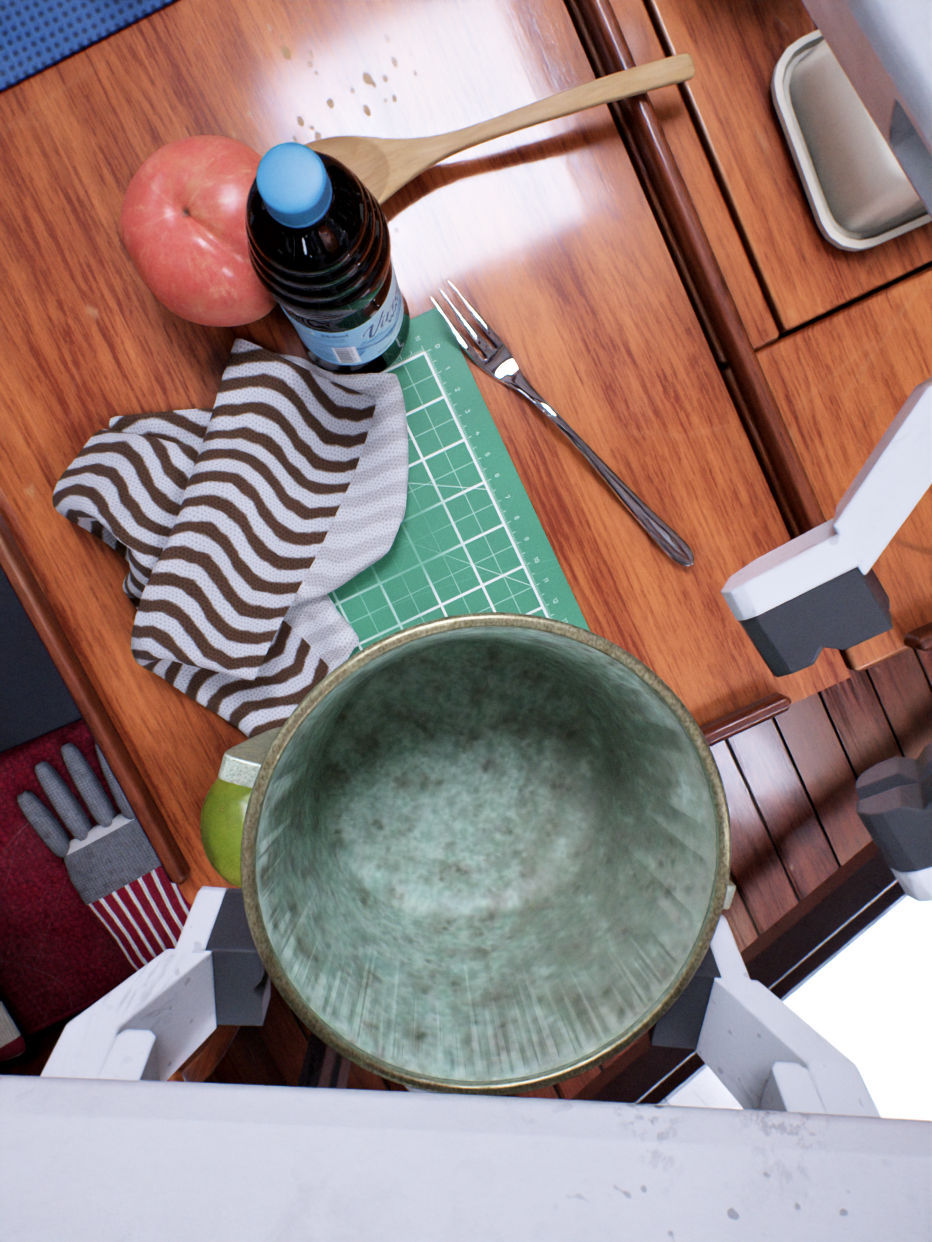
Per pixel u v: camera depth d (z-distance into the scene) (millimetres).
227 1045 680
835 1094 129
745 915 1282
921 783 125
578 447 460
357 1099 115
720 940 157
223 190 381
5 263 456
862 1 92
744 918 1282
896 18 91
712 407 471
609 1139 111
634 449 473
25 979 802
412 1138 109
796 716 1253
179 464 447
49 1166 103
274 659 474
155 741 485
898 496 109
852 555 113
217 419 452
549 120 432
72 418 465
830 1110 126
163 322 460
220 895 158
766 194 461
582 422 471
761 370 453
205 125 451
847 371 471
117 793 767
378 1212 101
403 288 461
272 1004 1276
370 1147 108
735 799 1263
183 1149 106
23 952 796
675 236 462
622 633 484
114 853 767
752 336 468
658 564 480
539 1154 109
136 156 451
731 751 1257
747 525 479
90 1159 104
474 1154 108
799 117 447
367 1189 103
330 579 454
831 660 488
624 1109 116
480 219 458
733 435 473
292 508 452
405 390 465
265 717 473
